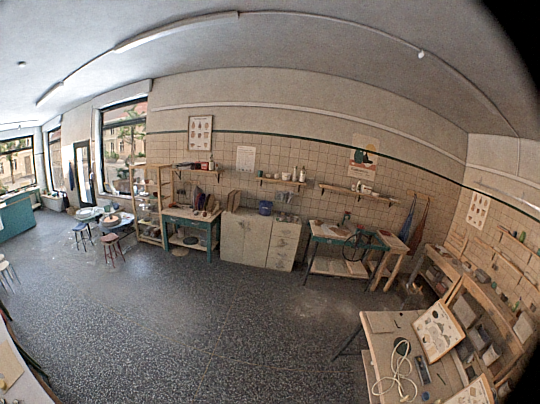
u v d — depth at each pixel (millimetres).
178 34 1346
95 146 3555
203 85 2575
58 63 1096
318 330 1833
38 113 2575
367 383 941
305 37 1276
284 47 1587
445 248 2168
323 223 2716
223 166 3002
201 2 835
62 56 999
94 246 3055
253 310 2166
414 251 2489
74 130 3566
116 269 2570
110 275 2408
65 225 3663
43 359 806
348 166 2495
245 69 2338
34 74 988
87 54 1228
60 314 1450
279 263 2857
